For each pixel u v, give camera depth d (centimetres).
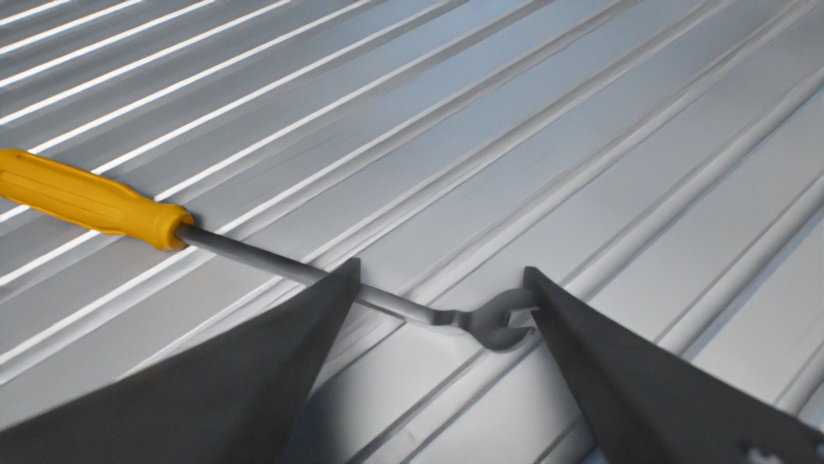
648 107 19.1
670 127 18.4
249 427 5.5
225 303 14.7
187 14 25.4
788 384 12.6
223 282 15.2
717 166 18.6
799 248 15.0
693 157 17.4
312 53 22.3
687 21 23.6
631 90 19.7
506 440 12.1
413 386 13.0
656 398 6.1
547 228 15.8
